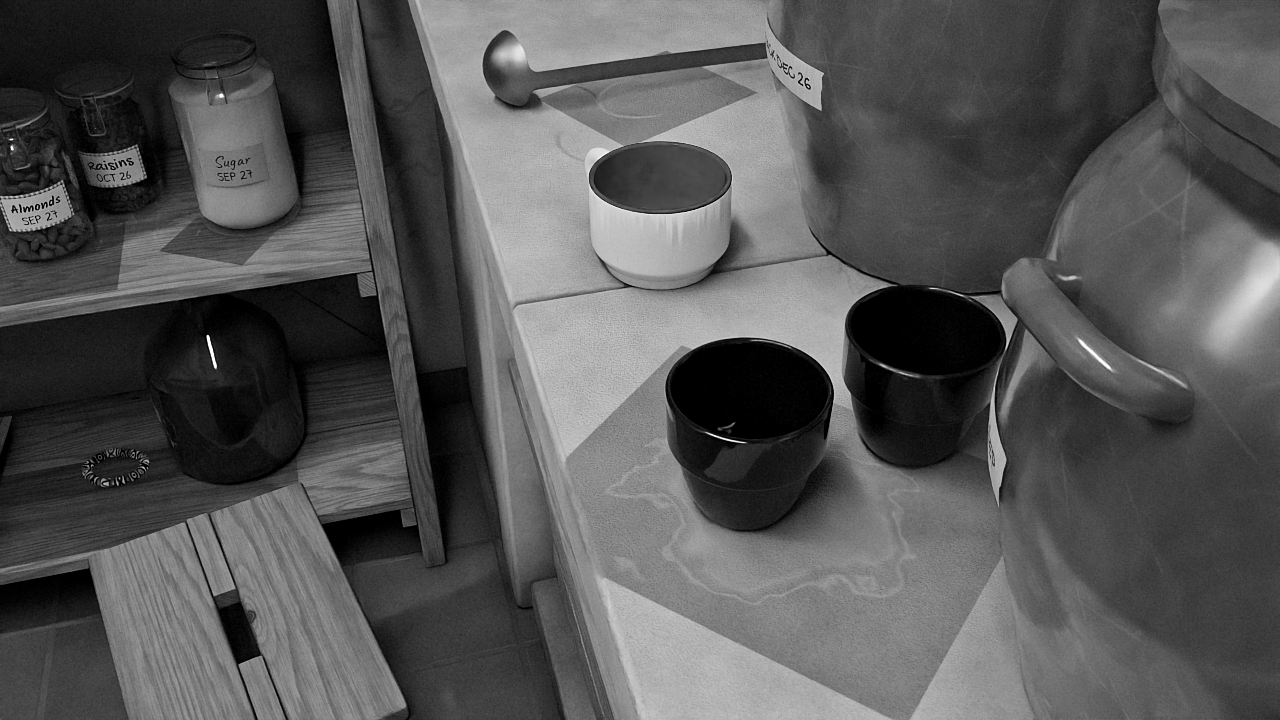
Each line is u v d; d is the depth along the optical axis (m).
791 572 0.589
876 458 0.652
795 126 0.755
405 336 1.475
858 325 0.636
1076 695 0.448
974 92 0.653
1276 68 0.329
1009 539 0.451
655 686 0.537
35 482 1.663
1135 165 0.392
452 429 1.951
